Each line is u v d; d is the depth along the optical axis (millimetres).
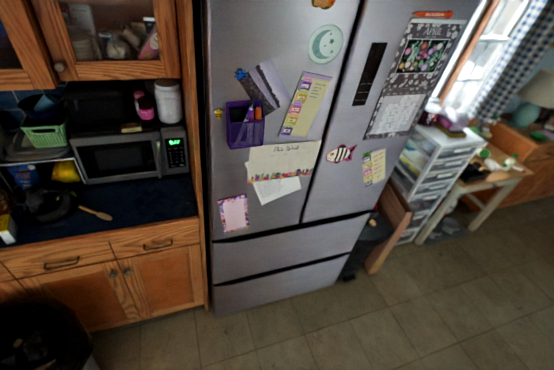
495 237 2458
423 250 2274
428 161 1650
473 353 1723
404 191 1854
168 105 1156
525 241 2457
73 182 1238
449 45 891
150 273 1340
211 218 1089
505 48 1903
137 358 1534
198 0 716
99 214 1114
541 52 1867
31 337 1000
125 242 1139
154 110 1283
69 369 956
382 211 1872
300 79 805
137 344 1584
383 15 760
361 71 854
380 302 1909
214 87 746
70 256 1097
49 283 1173
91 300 1335
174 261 1336
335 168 1110
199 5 710
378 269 2101
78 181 1208
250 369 1547
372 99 939
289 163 1012
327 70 816
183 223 1149
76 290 1255
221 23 652
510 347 1772
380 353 1672
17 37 821
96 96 1075
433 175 1716
